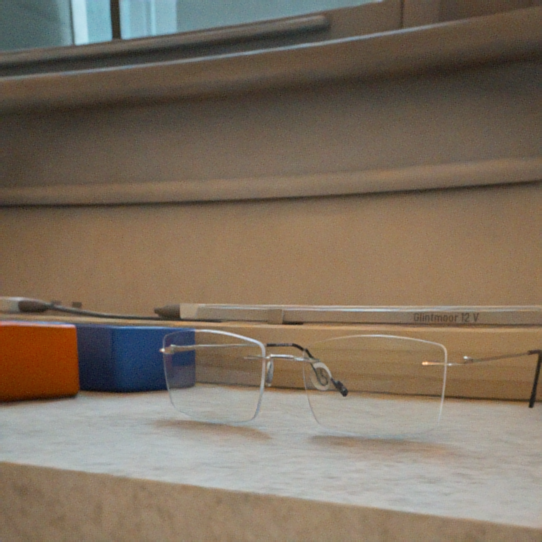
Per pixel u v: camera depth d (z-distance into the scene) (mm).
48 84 934
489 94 766
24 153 1010
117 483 225
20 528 244
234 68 834
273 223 899
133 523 226
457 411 413
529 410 421
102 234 1001
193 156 913
